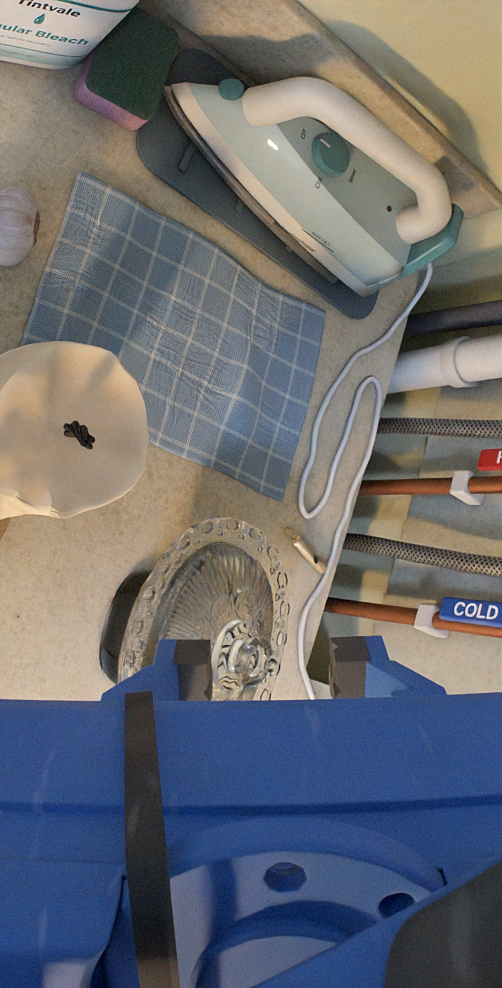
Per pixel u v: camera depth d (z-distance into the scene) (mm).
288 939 117
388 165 646
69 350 254
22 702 177
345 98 607
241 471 717
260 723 168
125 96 617
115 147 648
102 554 639
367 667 210
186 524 685
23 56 578
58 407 255
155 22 634
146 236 664
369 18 636
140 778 137
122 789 148
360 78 685
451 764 152
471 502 751
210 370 700
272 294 741
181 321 682
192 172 688
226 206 709
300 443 760
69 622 621
